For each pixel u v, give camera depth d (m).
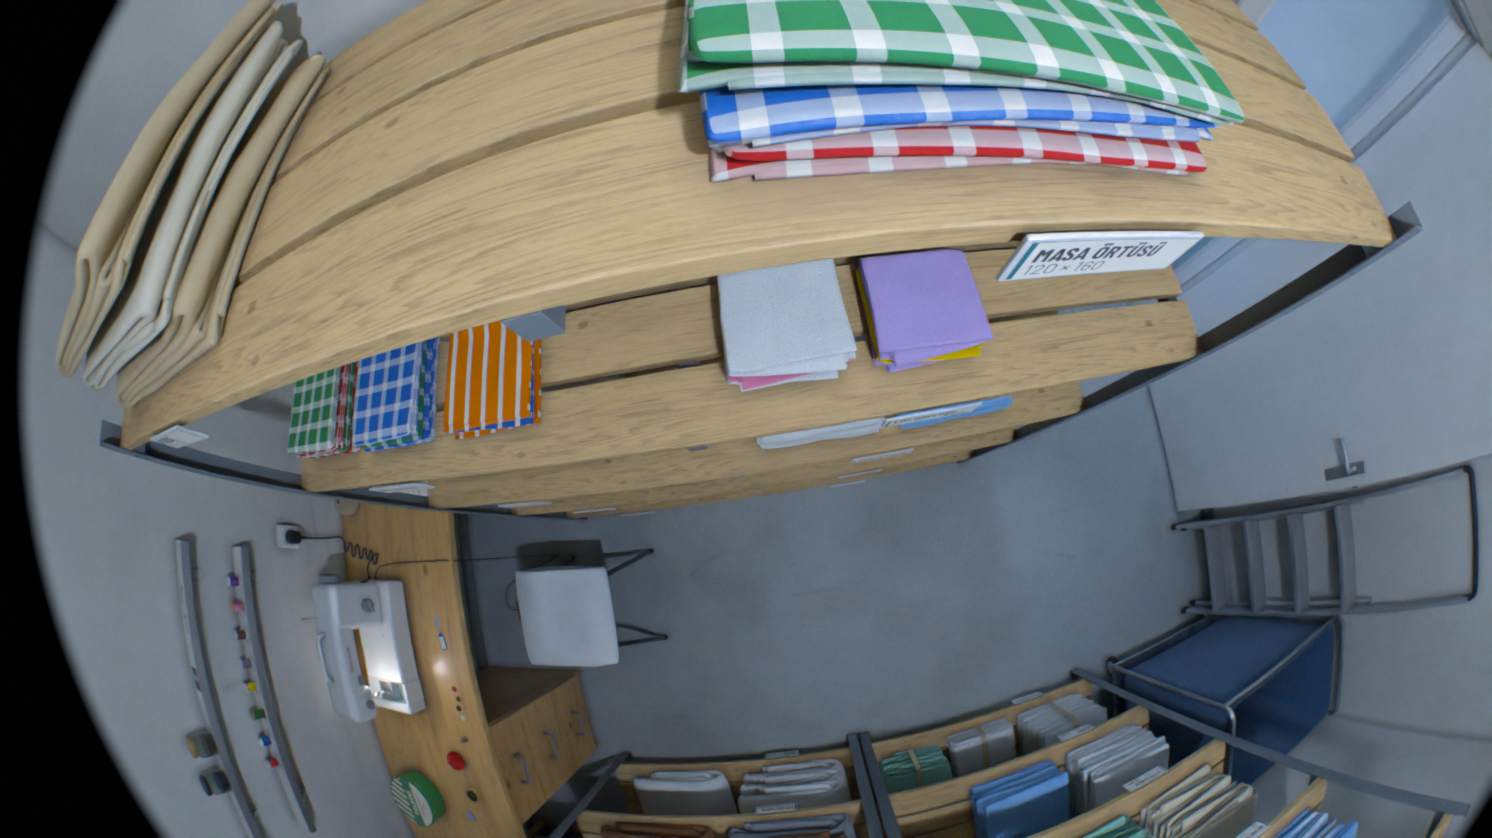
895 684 1.633
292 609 0.704
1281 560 1.285
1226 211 0.207
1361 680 0.709
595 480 0.939
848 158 0.194
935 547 1.788
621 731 1.540
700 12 0.141
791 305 0.545
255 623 0.515
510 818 0.801
